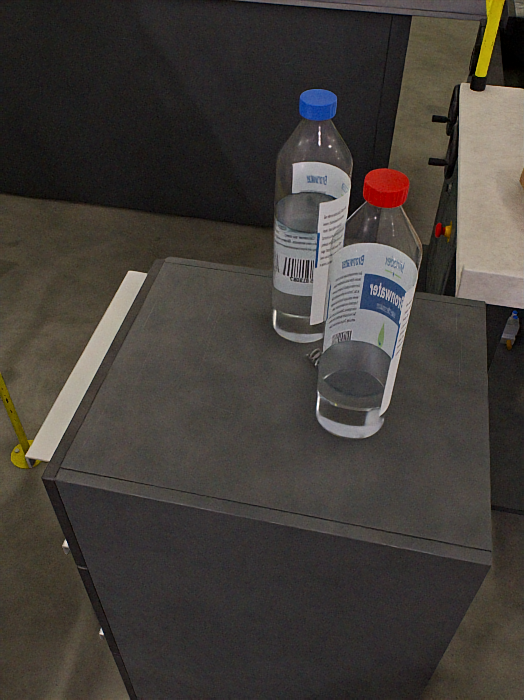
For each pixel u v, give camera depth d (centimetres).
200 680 108.7
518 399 166.9
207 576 80.9
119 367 83.7
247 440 76.0
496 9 135.9
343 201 72.9
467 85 149.7
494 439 158.2
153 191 267.8
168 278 95.8
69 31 228.6
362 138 233.2
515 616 161.1
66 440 76.5
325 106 66.2
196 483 71.9
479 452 75.0
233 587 81.5
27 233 267.6
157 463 73.7
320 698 102.6
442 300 92.9
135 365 83.9
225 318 90.1
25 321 231.9
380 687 94.2
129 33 224.6
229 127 241.0
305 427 77.3
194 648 99.0
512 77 185.5
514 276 96.9
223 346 86.4
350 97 223.9
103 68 235.4
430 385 81.9
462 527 68.5
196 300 92.6
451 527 68.5
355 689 96.8
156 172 261.2
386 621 79.1
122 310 93.1
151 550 79.2
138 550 79.9
